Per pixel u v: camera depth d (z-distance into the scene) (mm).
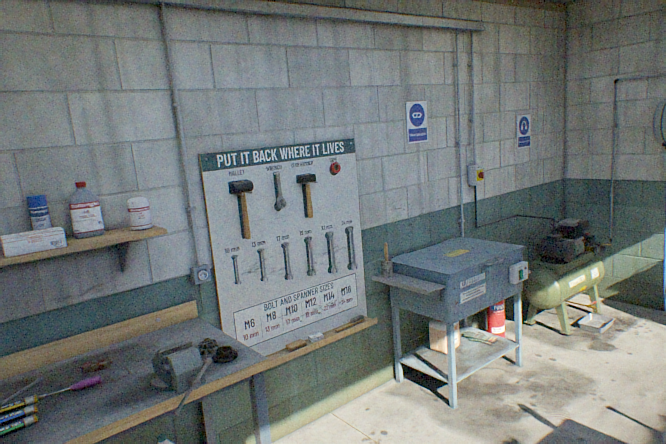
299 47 2805
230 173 2585
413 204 3522
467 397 3255
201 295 2576
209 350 2107
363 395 3378
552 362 3623
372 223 3289
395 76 3289
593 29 4390
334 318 3131
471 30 3671
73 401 1823
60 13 2069
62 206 2138
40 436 1624
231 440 2775
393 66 3269
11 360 2061
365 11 3080
